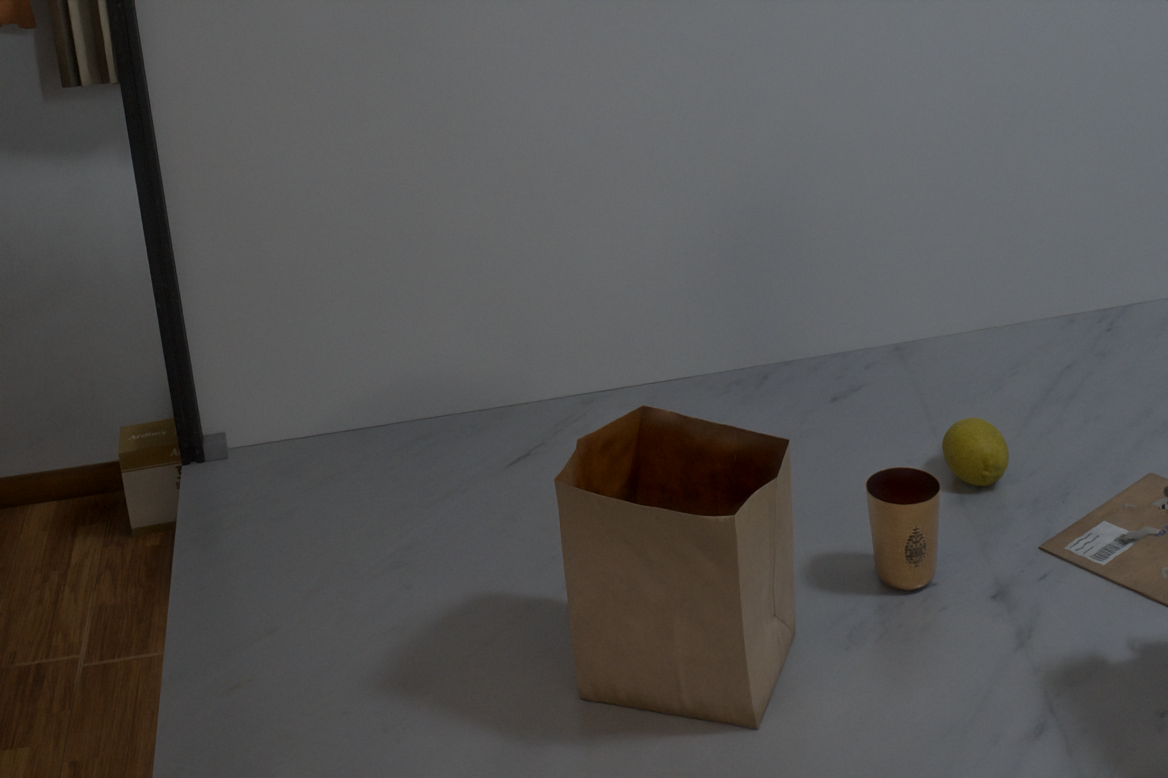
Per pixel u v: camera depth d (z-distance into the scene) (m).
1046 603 1.654
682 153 2.160
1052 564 1.720
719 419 2.107
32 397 3.680
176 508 3.560
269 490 2.028
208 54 2.028
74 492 3.737
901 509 1.659
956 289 2.271
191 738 1.564
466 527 1.904
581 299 2.181
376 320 2.140
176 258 2.078
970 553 1.755
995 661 1.570
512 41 2.089
